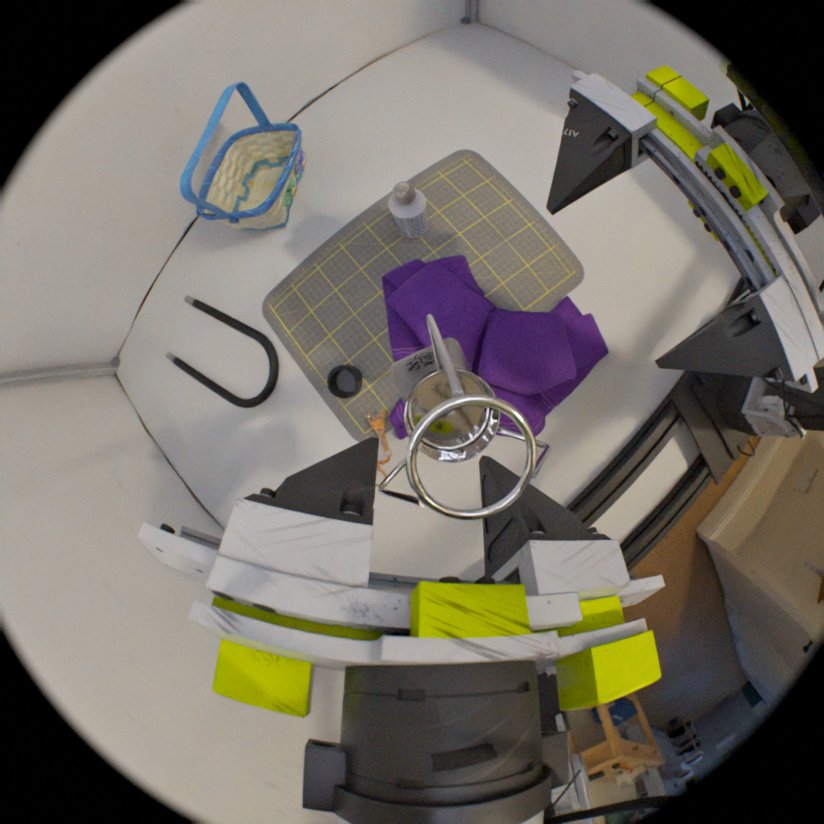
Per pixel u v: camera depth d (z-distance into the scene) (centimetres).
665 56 16.8
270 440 52.4
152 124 22.6
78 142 13.3
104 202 26.5
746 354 8.8
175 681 24.3
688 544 118.7
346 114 43.4
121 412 51.0
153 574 35.6
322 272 47.8
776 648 50.9
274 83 33.0
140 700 17.2
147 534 7.5
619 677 5.9
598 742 94.3
